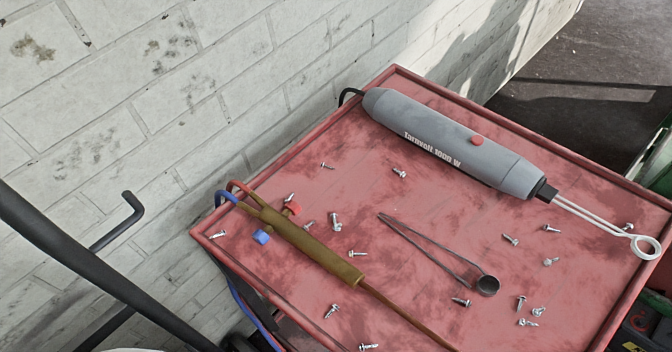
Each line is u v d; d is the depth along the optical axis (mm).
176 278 867
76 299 692
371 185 706
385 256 641
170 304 906
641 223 655
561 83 1852
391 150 741
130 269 747
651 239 606
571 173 705
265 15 643
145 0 496
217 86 653
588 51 1946
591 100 1798
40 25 432
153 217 715
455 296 607
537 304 597
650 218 659
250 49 660
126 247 708
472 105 772
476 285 607
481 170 665
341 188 705
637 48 1946
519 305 591
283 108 806
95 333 550
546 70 1895
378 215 673
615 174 687
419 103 724
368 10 826
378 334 584
